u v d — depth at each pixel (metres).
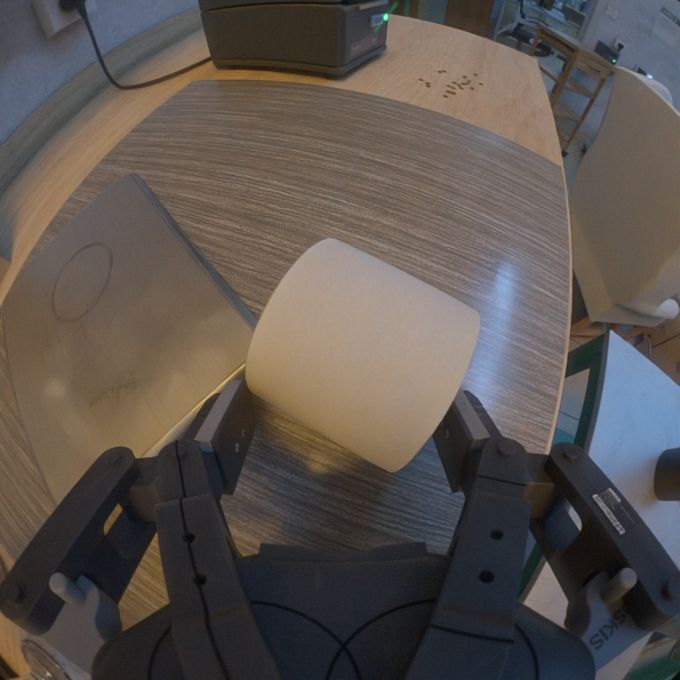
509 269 0.169
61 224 0.190
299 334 0.087
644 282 0.585
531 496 0.064
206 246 0.174
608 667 0.152
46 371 0.131
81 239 0.162
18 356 0.133
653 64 0.685
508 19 2.583
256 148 0.205
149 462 0.071
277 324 0.088
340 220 0.179
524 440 0.136
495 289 0.164
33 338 0.138
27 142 0.234
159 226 0.162
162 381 0.131
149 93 0.271
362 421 0.087
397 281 0.095
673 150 0.326
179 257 0.154
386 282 0.093
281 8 0.178
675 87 0.681
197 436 0.078
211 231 0.178
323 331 0.086
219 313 0.142
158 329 0.139
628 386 0.338
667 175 0.381
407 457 0.086
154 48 0.341
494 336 0.155
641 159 0.456
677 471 0.237
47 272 0.154
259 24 0.201
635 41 0.644
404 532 0.123
